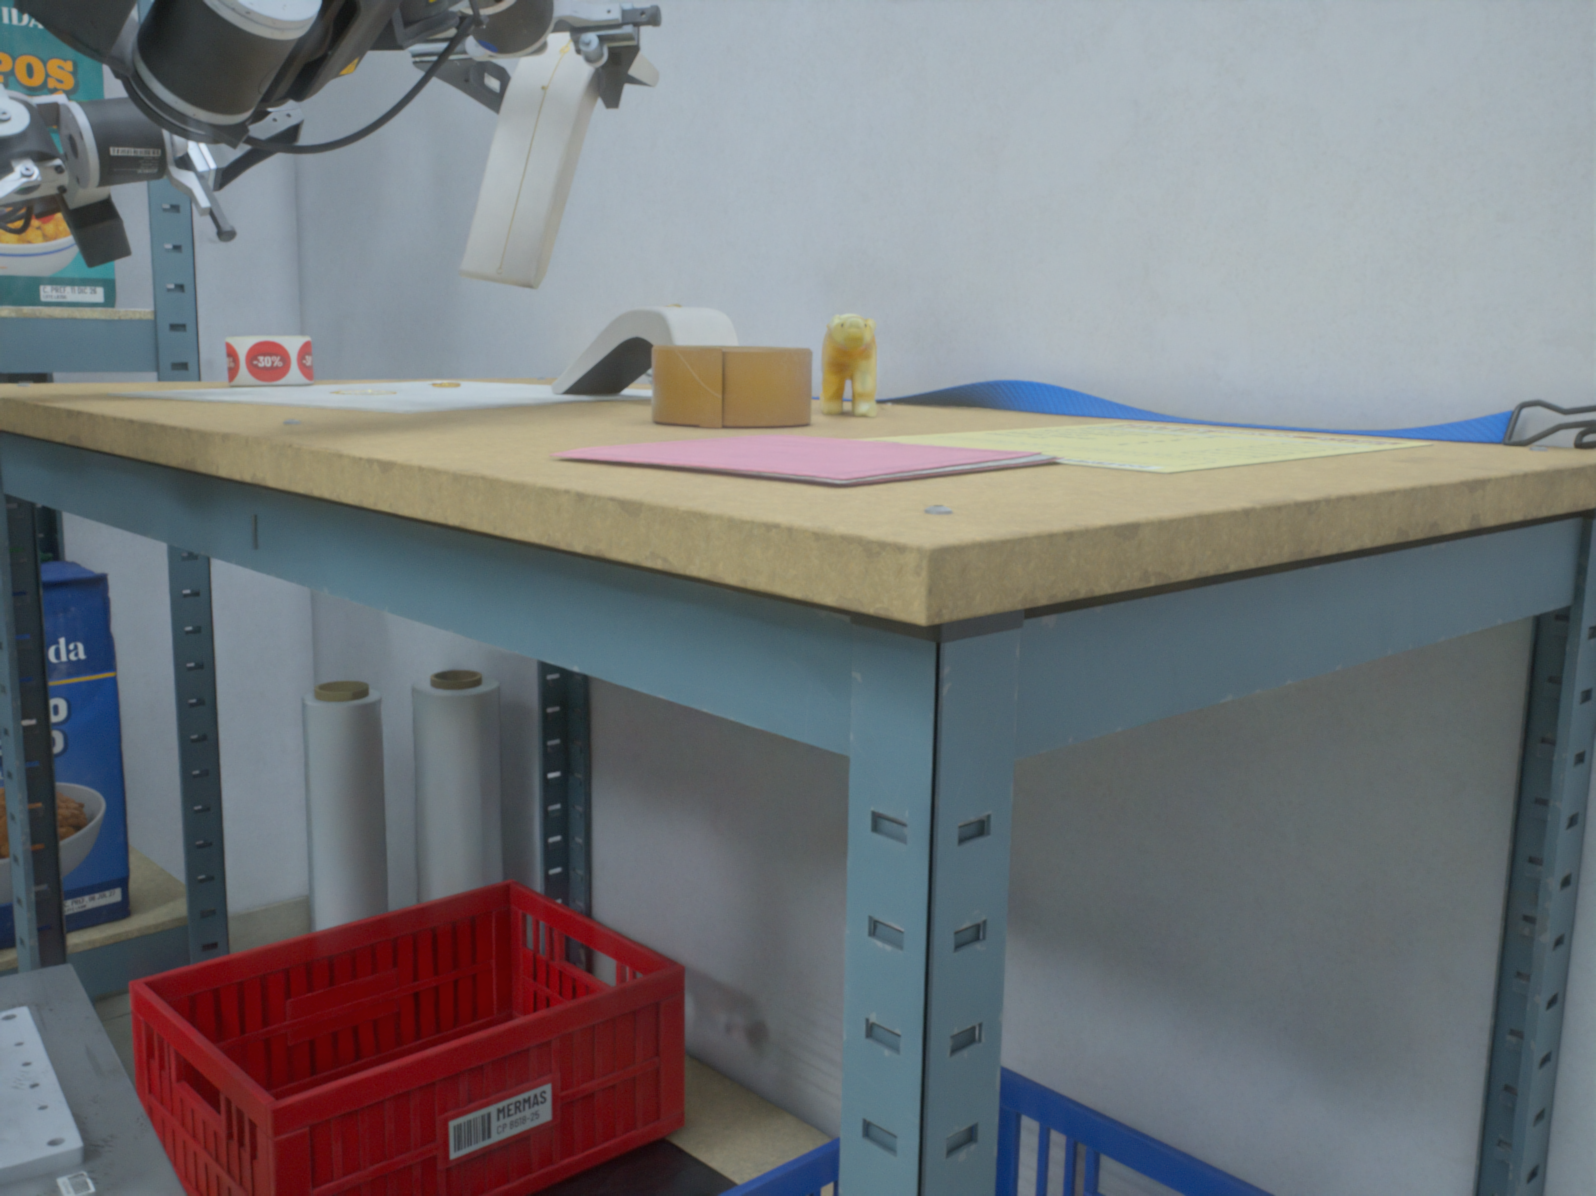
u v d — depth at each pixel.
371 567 0.783
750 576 0.507
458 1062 1.257
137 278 1.967
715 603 0.578
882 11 1.263
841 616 0.528
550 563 0.659
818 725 0.543
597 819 1.704
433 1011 1.579
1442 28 0.929
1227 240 1.051
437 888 1.729
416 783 1.732
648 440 0.815
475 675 1.751
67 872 1.526
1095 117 1.120
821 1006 1.454
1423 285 0.954
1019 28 1.162
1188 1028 1.145
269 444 0.775
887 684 0.507
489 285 1.752
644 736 1.621
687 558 0.531
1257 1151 1.111
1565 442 0.902
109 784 1.544
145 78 0.674
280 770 2.197
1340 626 0.680
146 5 1.431
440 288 1.834
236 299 2.057
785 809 1.463
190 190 1.037
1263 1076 1.101
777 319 1.398
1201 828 1.117
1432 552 0.732
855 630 0.516
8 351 1.398
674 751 1.584
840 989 1.431
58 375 1.918
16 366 1.404
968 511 0.528
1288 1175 1.094
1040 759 1.223
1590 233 0.879
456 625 0.725
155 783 2.075
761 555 0.501
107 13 0.644
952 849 0.506
